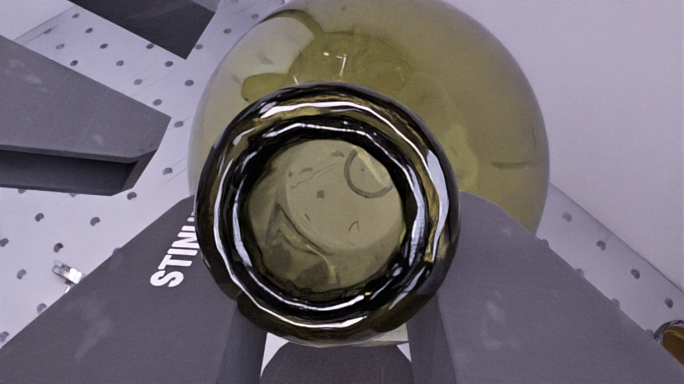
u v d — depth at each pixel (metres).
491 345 0.061
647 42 0.421
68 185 0.127
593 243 0.577
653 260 0.556
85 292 0.068
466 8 0.560
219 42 0.731
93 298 0.067
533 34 0.513
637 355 0.059
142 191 0.590
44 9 0.737
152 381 0.055
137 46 0.723
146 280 0.071
